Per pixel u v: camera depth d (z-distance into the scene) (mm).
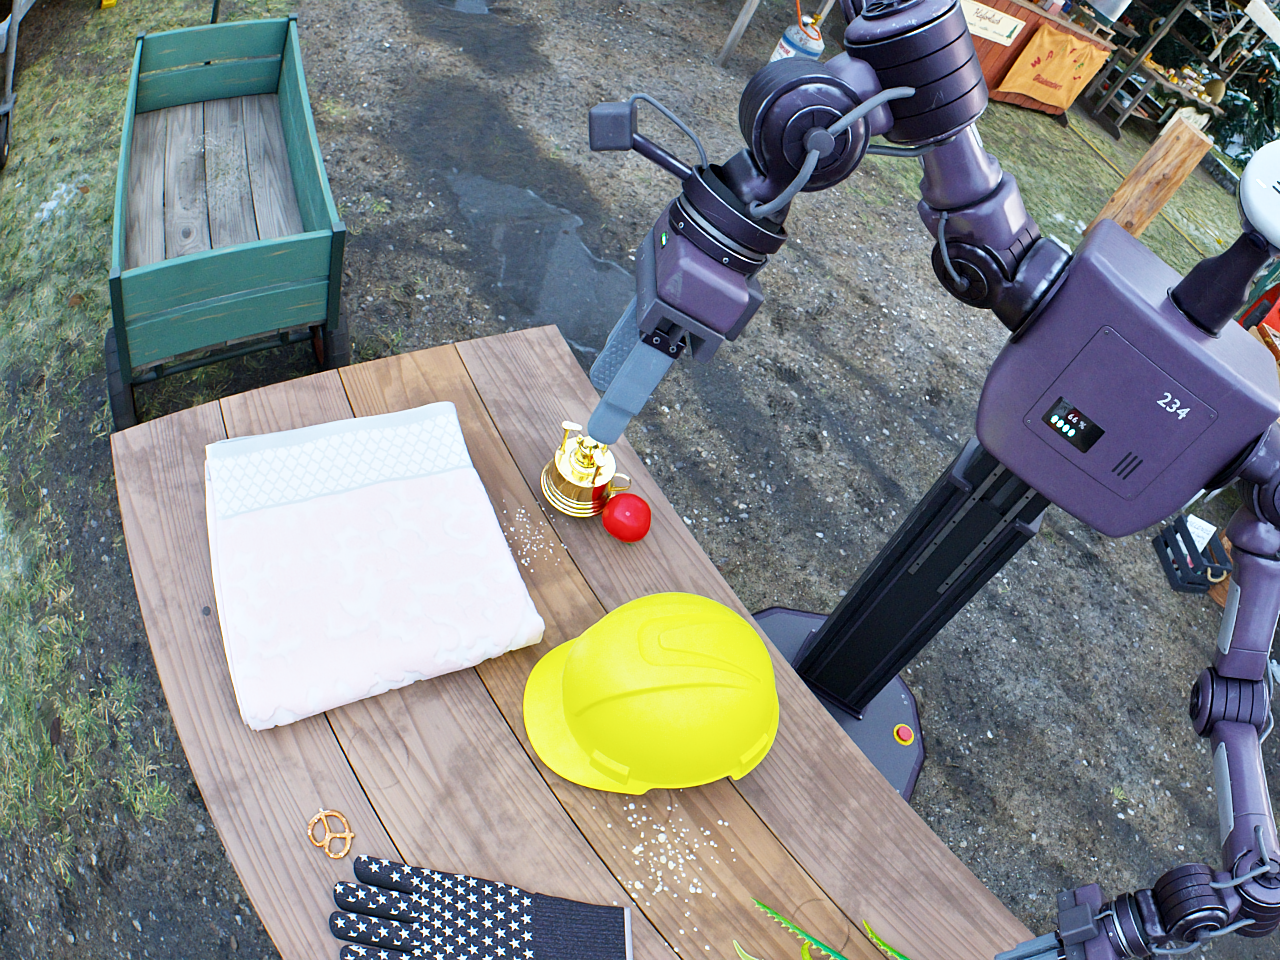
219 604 438
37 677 358
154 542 412
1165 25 7543
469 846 538
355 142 1667
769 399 2301
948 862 888
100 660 550
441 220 1785
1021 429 888
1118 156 7647
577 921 558
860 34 382
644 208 2459
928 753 1843
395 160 1759
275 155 1132
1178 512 3507
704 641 702
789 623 1542
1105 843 1987
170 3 1132
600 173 2408
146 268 628
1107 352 824
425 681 603
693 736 670
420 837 507
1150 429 861
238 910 586
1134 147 8500
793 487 2139
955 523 1209
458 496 712
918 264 3486
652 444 1889
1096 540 2949
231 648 424
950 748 1896
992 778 1913
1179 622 2934
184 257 707
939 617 1331
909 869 848
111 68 855
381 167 1705
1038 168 5645
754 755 755
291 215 1113
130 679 604
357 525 598
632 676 644
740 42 3864
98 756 455
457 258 1760
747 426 2168
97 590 599
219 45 935
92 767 428
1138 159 8172
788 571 1937
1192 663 2809
